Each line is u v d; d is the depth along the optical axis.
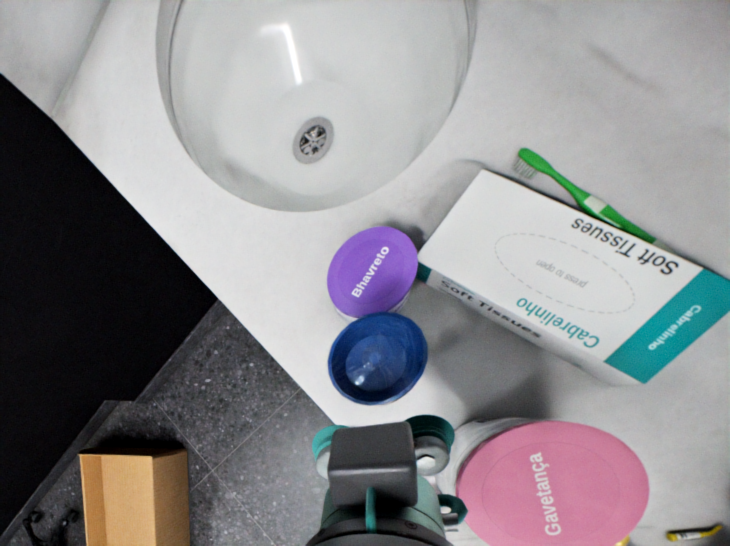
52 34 0.504
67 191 0.696
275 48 0.563
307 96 0.580
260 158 0.617
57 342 1.005
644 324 0.311
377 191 0.417
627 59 0.324
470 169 0.380
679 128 0.318
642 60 0.321
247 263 0.490
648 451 0.358
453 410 0.419
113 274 0.940
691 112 0.314
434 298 0.410
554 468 0.275
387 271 0.367
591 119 0.339
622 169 0.336
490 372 0.400
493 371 0.398
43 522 2.126
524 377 0.388
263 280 0.485
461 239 0.353
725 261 0.319
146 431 1.725
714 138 0.311
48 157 0.629
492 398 0.403
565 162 0.350
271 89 0.591
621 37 0.324
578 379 0.371
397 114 0.515
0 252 0.706
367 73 0.529
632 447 0.362
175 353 1.488
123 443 1.793
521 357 0.387
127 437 1.777
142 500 1.793
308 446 1.420
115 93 0.530
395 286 0.367
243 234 0.486
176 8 0.507
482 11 0.358
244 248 0.489
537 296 0.337
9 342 0.896
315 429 1.399
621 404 0.361
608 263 0.314
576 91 0.340
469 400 0.412
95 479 1.828
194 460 1.641
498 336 0.392
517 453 0.283
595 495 0.267
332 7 0.514
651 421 0.354
